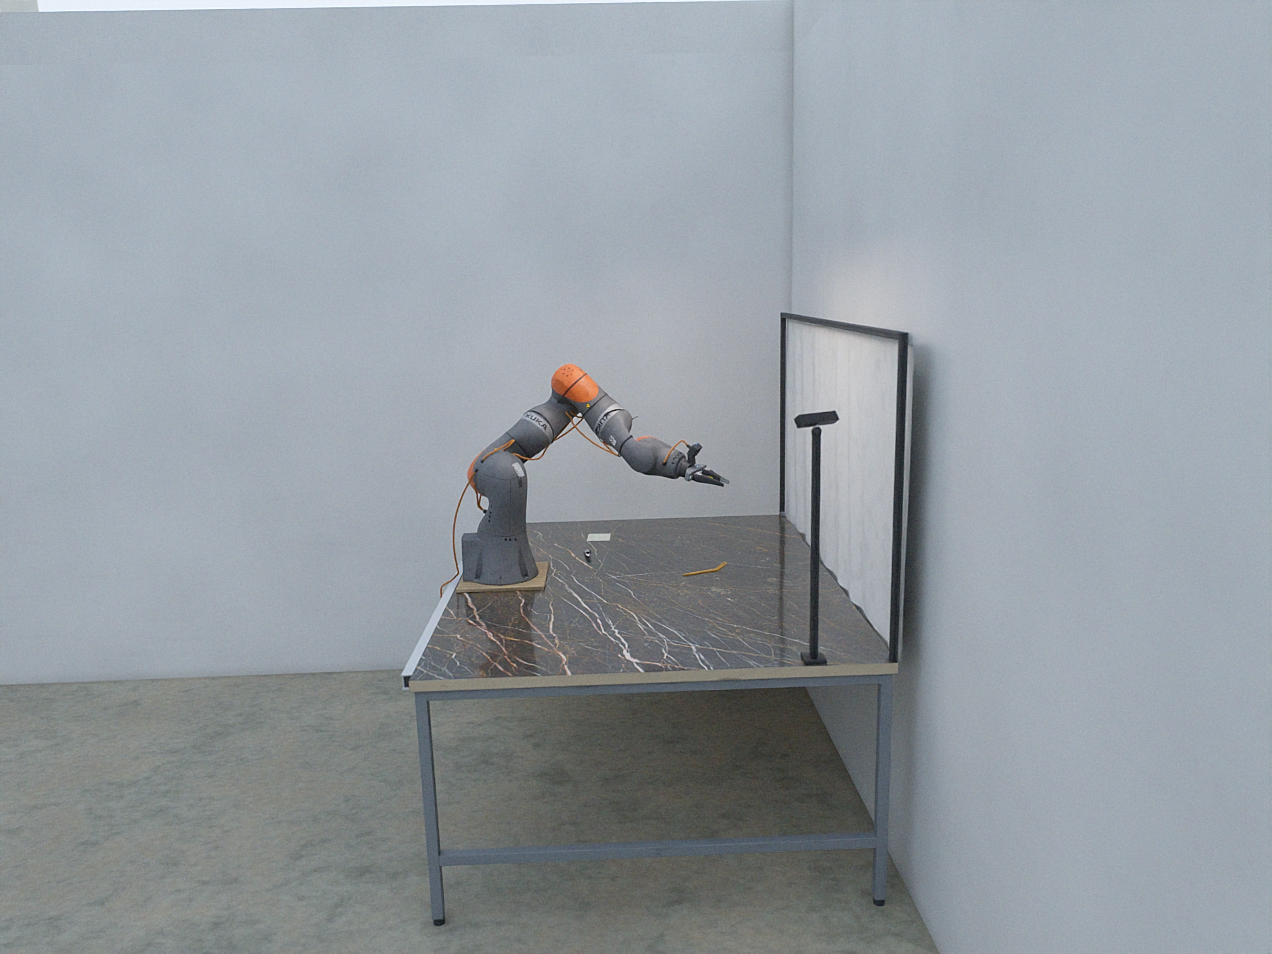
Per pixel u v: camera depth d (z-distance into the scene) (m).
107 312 4.102
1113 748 1.601
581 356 4.217
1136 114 1.471
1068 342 1.709
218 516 4.300
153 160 3.984
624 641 2.750
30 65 3.893
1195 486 1.354
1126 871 1.573
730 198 4.104
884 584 2.711
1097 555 1.632
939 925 2.509
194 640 4.414
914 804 2.687
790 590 3.162
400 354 4.185
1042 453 1.826
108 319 4.108
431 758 2.573
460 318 4.164
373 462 4.278
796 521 3.957
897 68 2.624
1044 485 1.822
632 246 4.130
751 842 2.657
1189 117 1.340
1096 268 1.605
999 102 1.969
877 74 2.811
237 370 4.172
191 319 4.121
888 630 2.681
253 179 4.015
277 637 4.427
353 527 4.335
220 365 4.165
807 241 3.834
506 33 3.937
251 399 4.200
